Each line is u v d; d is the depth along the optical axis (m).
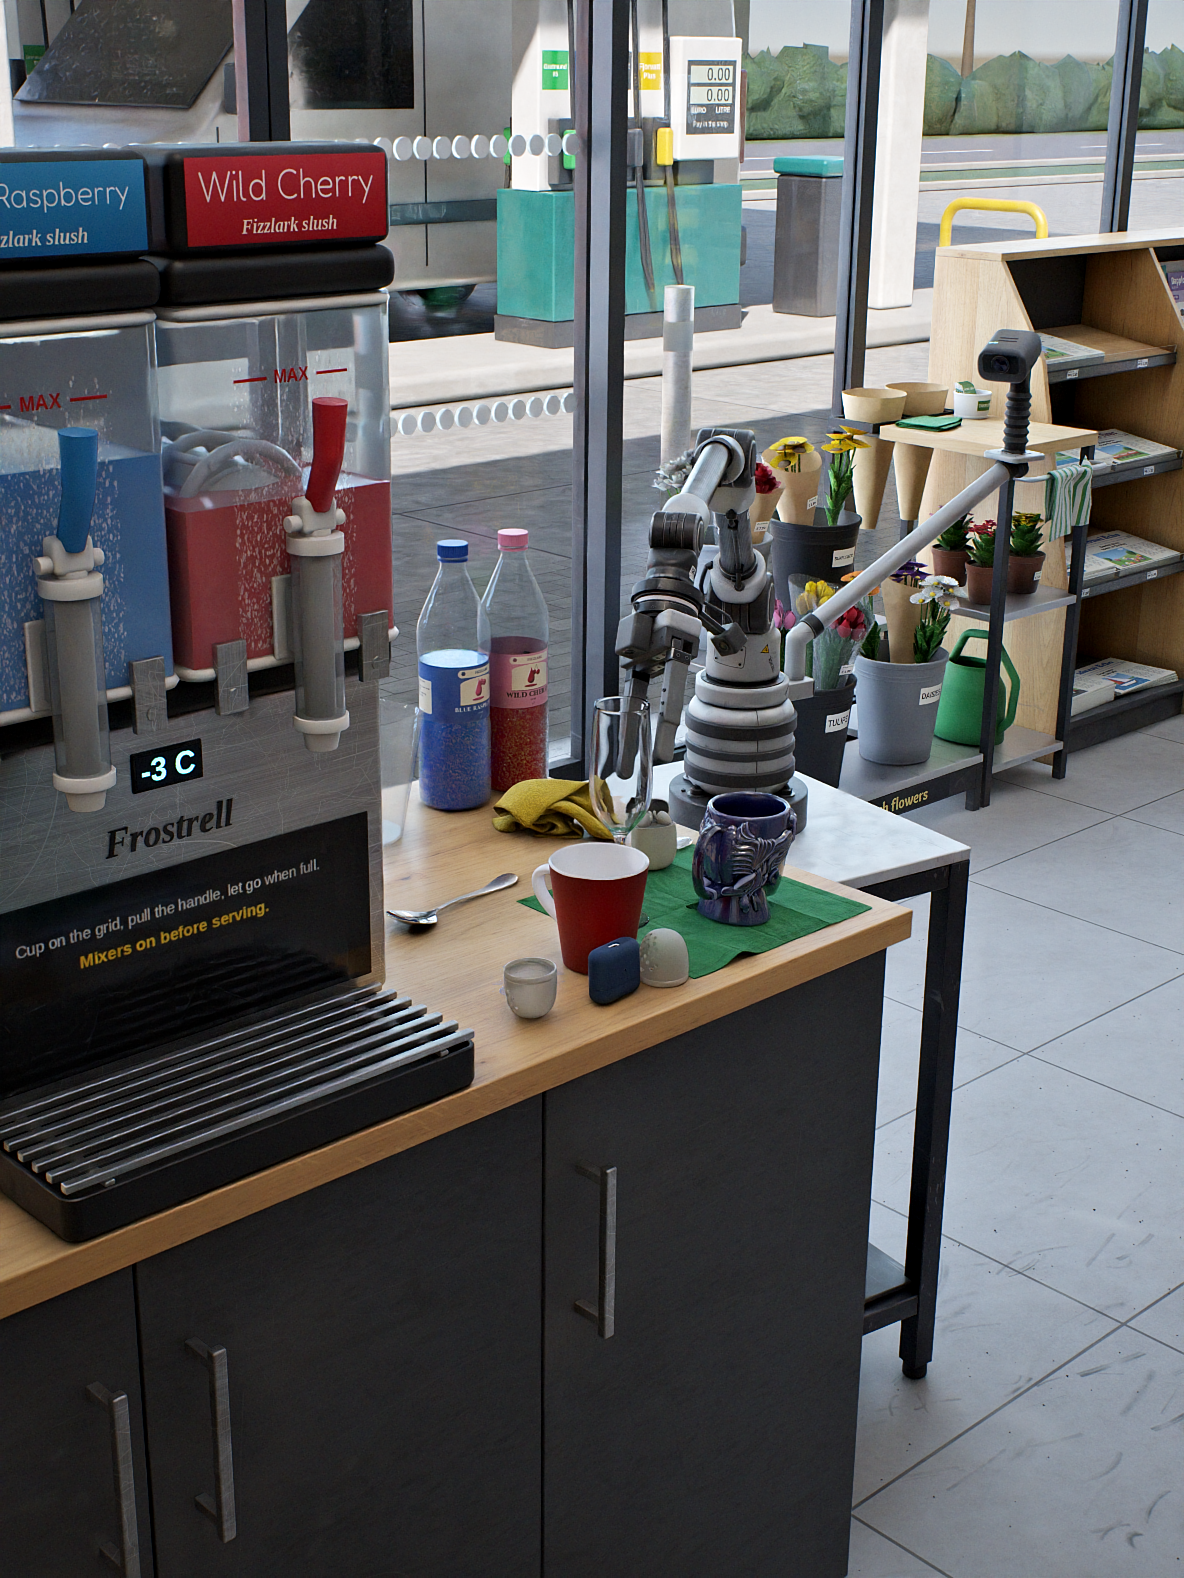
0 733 1.454
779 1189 2.036
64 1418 1.500
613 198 4.453
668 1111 1.887
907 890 2.542
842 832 2.626
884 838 2.608
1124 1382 2.825
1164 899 4.453
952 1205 3.255
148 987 1.608
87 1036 1.580
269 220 1.466
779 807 2.016
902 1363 2.860
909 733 4.803
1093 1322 2.958
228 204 1.440
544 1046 1.749
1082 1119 3.524
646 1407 1.976
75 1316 1.484
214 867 1.623
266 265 1.475
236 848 1.633
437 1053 1.650
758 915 1.991
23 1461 1.484
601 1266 1.820
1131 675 5.633
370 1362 1.702
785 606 4.950
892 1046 3.777
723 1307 2.021
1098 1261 3.108
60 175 1.350
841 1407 2.213
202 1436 1.596
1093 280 5.623
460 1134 1.708
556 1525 1.926
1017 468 2.771
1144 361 5.396
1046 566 5.164
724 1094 1.938
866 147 4.959
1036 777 5.201
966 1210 3.242
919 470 5.191
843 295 5.092
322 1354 1.662
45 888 1.525
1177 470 5.563
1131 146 5.691
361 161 1.506
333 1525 1.721
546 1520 1.914
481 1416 1.815
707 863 1.985
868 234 5.042
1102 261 5.590
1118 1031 3.845
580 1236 1.846
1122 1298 3.016
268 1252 1.595
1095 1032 3.840
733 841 1.963
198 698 1.561
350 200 1.508
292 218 1.478
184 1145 1.495
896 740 4.810
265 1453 1.646
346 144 1.508
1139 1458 2.671
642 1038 1.805
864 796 4.647
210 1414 1.596
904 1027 3.851
